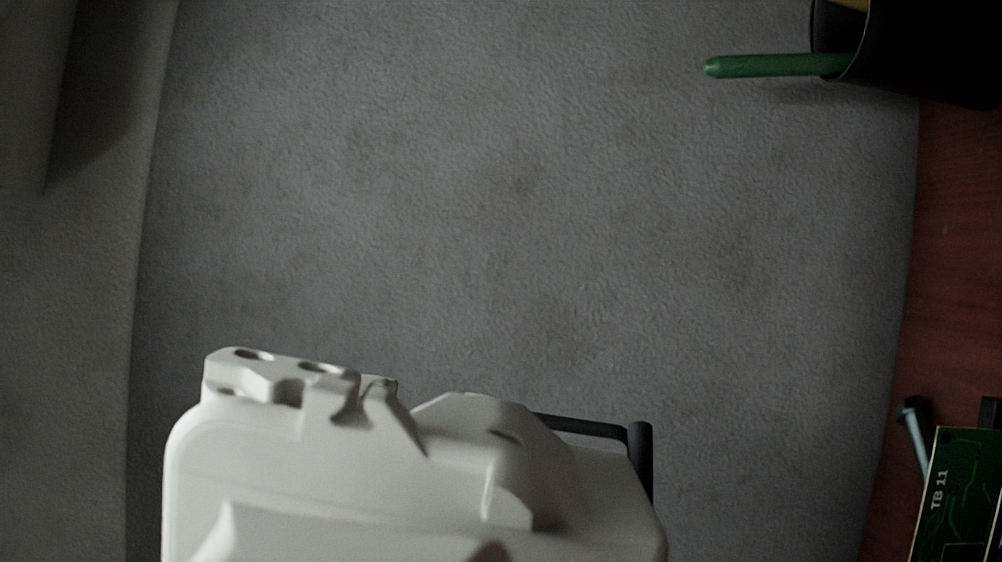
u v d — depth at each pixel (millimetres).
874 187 417
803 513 422
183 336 408
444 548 59
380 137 408
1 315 404
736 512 420
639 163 413
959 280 358
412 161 409
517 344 414
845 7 363
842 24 366
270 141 406
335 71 406
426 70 408
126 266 406
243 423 92
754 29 412
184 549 94
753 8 412
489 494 90
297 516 61
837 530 423
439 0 407
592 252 413
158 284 407
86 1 400
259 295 409
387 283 411
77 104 402
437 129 409
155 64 403
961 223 361
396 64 407
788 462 420
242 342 409
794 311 418
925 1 300
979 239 343
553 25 409
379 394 94
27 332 405
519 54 409
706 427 418
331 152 408
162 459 410
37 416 407
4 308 404
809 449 420
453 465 93
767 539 421
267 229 408
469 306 412
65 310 406
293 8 404
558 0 409
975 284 343
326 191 408
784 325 418
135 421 409
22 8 333
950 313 363
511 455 95
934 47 306
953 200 370
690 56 412
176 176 405
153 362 408
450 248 411
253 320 409
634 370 416
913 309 403
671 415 417
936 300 379
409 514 94
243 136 406
